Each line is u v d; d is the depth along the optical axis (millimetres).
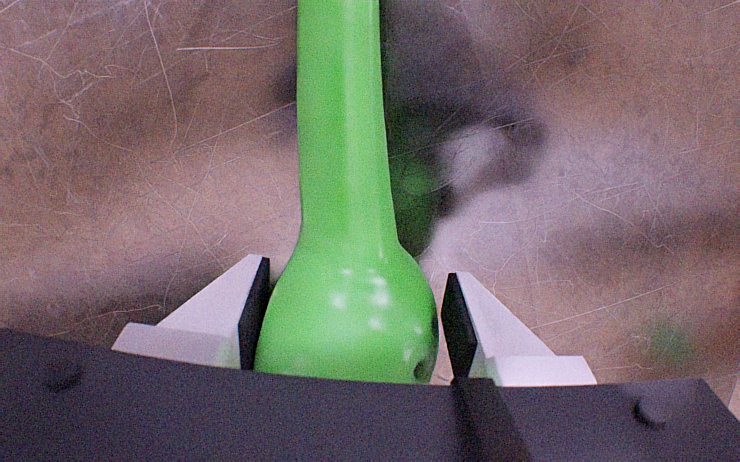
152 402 57
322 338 96
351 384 65
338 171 99
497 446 51
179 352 78
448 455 55
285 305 98
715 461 53
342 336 97
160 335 81
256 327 104
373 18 94
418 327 107
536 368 83
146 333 81
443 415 61
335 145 98
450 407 63
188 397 59
